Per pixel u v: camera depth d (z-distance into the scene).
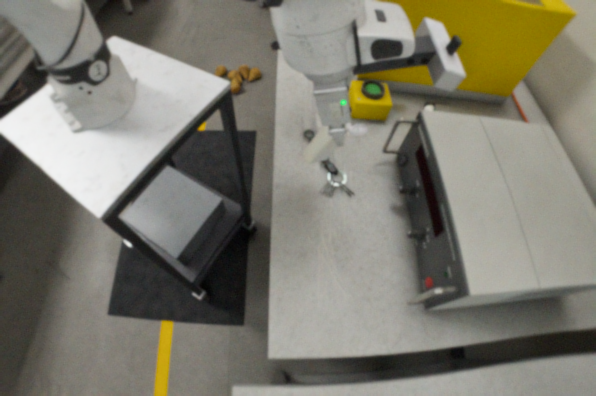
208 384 1.015
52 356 1.001
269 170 1.495
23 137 0.518
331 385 0.381
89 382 0.972
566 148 0.629
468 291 0.322
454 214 0.371
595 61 0.549
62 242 1.242
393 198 0.528
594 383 0.378
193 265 1.022
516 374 0.383
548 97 0.677
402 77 0.630
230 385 1.020
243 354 1.080
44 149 0.505
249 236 1.321
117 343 1.056
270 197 1.422
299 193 0.523
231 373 1.042
